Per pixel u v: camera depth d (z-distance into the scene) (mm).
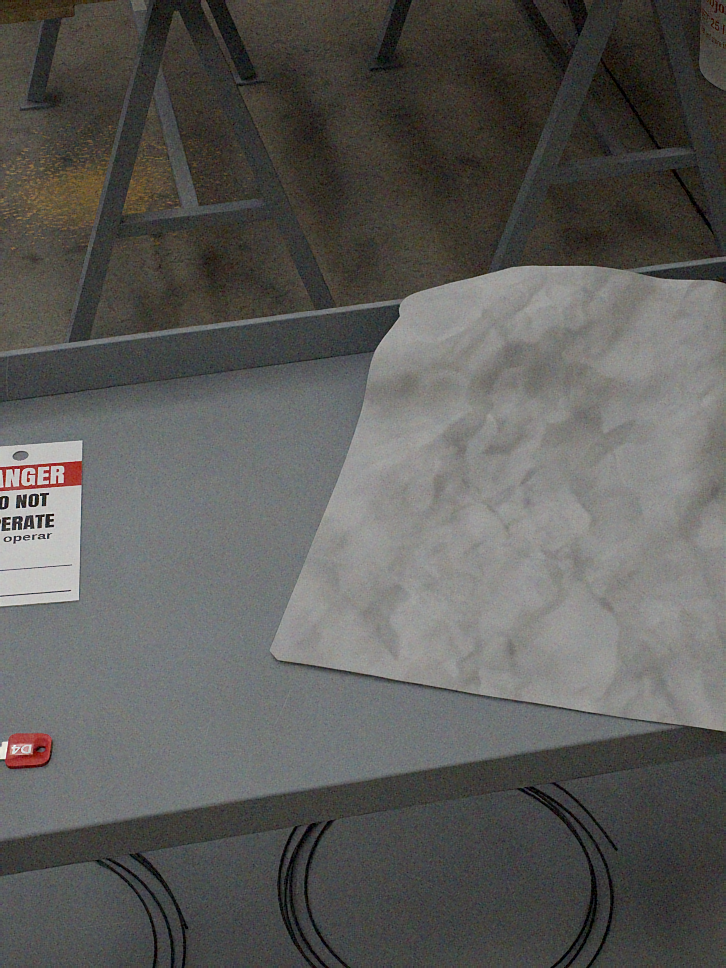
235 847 1382
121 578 1099
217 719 1013
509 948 1310
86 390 1237
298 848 1375
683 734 1007
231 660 1046
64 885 1359
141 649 1054
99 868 1370
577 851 1373
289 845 1383
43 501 1151
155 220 2840
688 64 2853
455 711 1014
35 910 1343
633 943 1311
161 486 1161
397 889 1350
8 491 1159
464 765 987
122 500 1152
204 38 2672
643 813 1399
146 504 1148
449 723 1007
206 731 1006
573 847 1376
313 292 2972
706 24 3557
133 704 1022
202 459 1180
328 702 1020
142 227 2843
